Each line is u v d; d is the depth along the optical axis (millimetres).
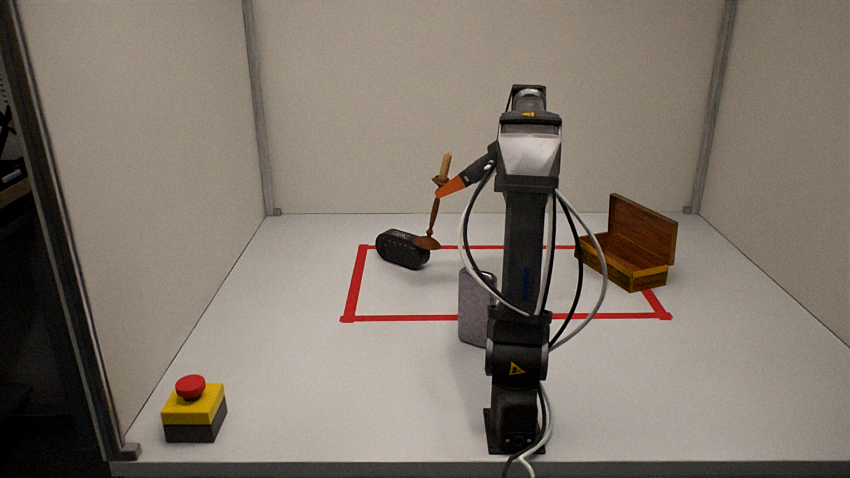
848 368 1042
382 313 1220
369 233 1593
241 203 1483
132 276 930
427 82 1585
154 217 1006
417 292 1298
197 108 1199
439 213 1721
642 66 1567
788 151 1281
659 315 1205
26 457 1890
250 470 859
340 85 1589
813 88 1198
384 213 1842
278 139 1644
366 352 1095
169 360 1063
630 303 1250
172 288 1077
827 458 851
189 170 1157
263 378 1027
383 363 1064
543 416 884
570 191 1697
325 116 1620
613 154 1656
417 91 1594
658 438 889
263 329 1168
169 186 1066
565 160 1663
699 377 1021
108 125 861
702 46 1548
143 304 966
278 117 1622
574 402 965
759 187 1392
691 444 878
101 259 841
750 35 1428
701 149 1642
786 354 1081
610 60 1562
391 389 998
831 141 1145
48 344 1954
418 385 1007
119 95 893
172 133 1079
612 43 1546
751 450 866
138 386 948
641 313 1212
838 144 1126
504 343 844
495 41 1545
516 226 807
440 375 1031
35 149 687
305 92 1596
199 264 1206
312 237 1571
